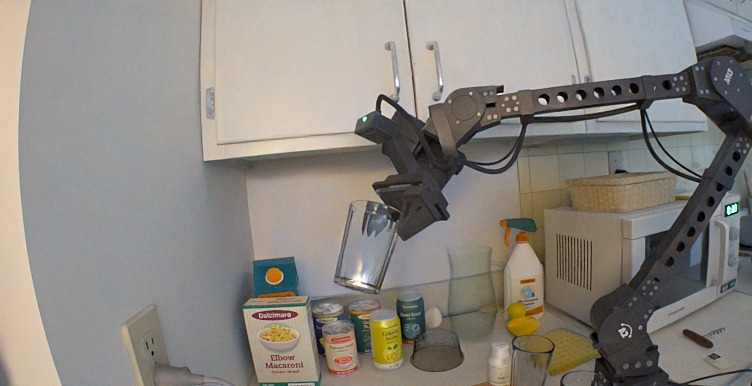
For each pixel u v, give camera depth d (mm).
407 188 426
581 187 742
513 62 612
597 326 428
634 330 391
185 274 427
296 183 870
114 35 276
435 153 491
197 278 467
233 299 627
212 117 543
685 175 433
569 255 766
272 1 543
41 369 160
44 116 184
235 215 722
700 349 481
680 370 446
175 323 371
